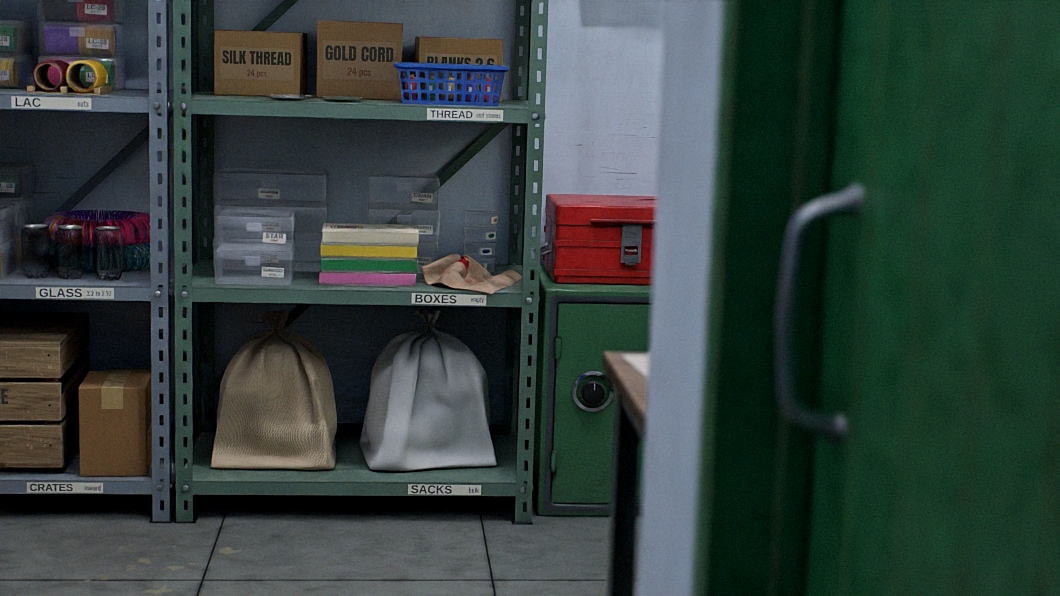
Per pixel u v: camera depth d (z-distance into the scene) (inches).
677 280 48.57
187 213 136.26
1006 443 29.15
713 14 43.81
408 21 153.35
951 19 32.40
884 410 36.32
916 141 34.43
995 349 29.76
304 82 148.53
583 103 156.28
